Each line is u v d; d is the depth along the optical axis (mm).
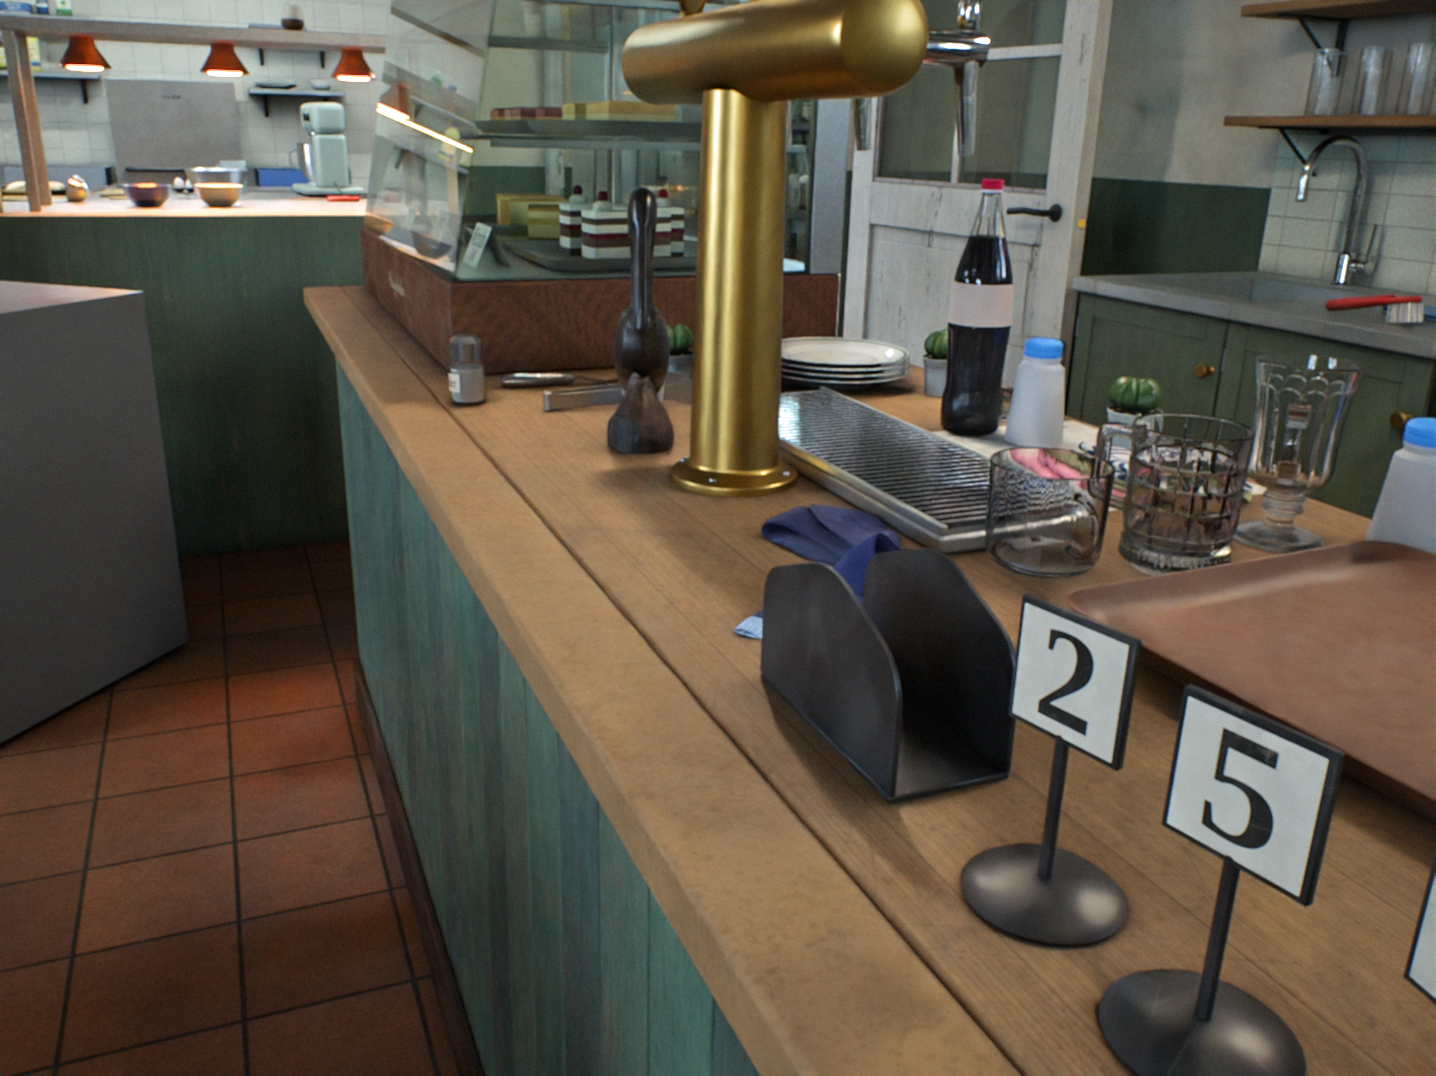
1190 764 406
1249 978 455
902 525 952
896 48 786
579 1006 937
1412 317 2274
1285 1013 437
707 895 497
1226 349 2609
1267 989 449
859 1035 421
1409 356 2210
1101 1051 417
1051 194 3087
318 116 5377
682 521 974
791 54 831
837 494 1051
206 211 3406
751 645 741
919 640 654
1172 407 2782
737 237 992
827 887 504
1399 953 471
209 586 3261
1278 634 767
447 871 1593
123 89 6445
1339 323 2319
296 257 3349
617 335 1182
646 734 628
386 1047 1645
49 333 2383
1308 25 3043
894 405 1416
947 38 862
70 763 2349
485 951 1356
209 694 2646
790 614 649
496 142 1454
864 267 3871
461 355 1340
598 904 849
